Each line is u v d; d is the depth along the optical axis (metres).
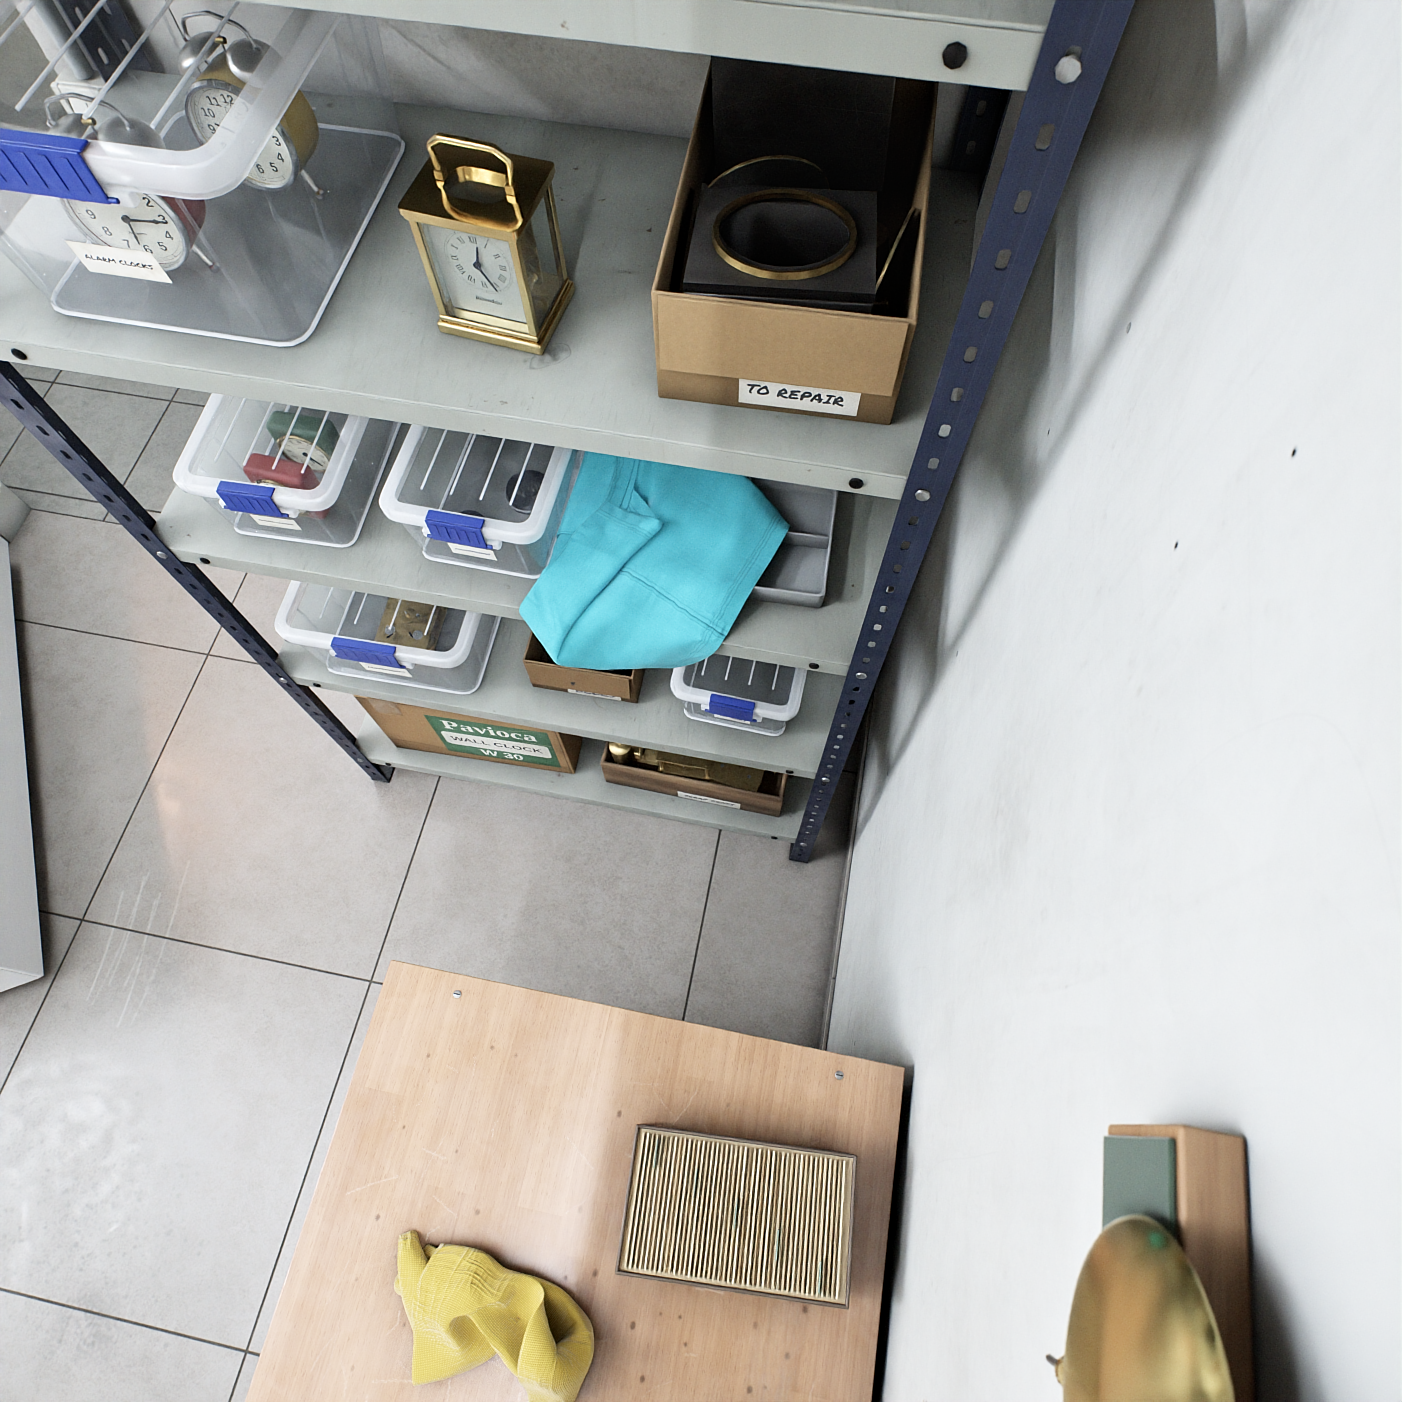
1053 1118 0.496
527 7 0.481
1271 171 0.434
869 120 0.746
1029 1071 0.548
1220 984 0.350
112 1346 1.512
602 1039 0.875
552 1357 0.721
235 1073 1.685
